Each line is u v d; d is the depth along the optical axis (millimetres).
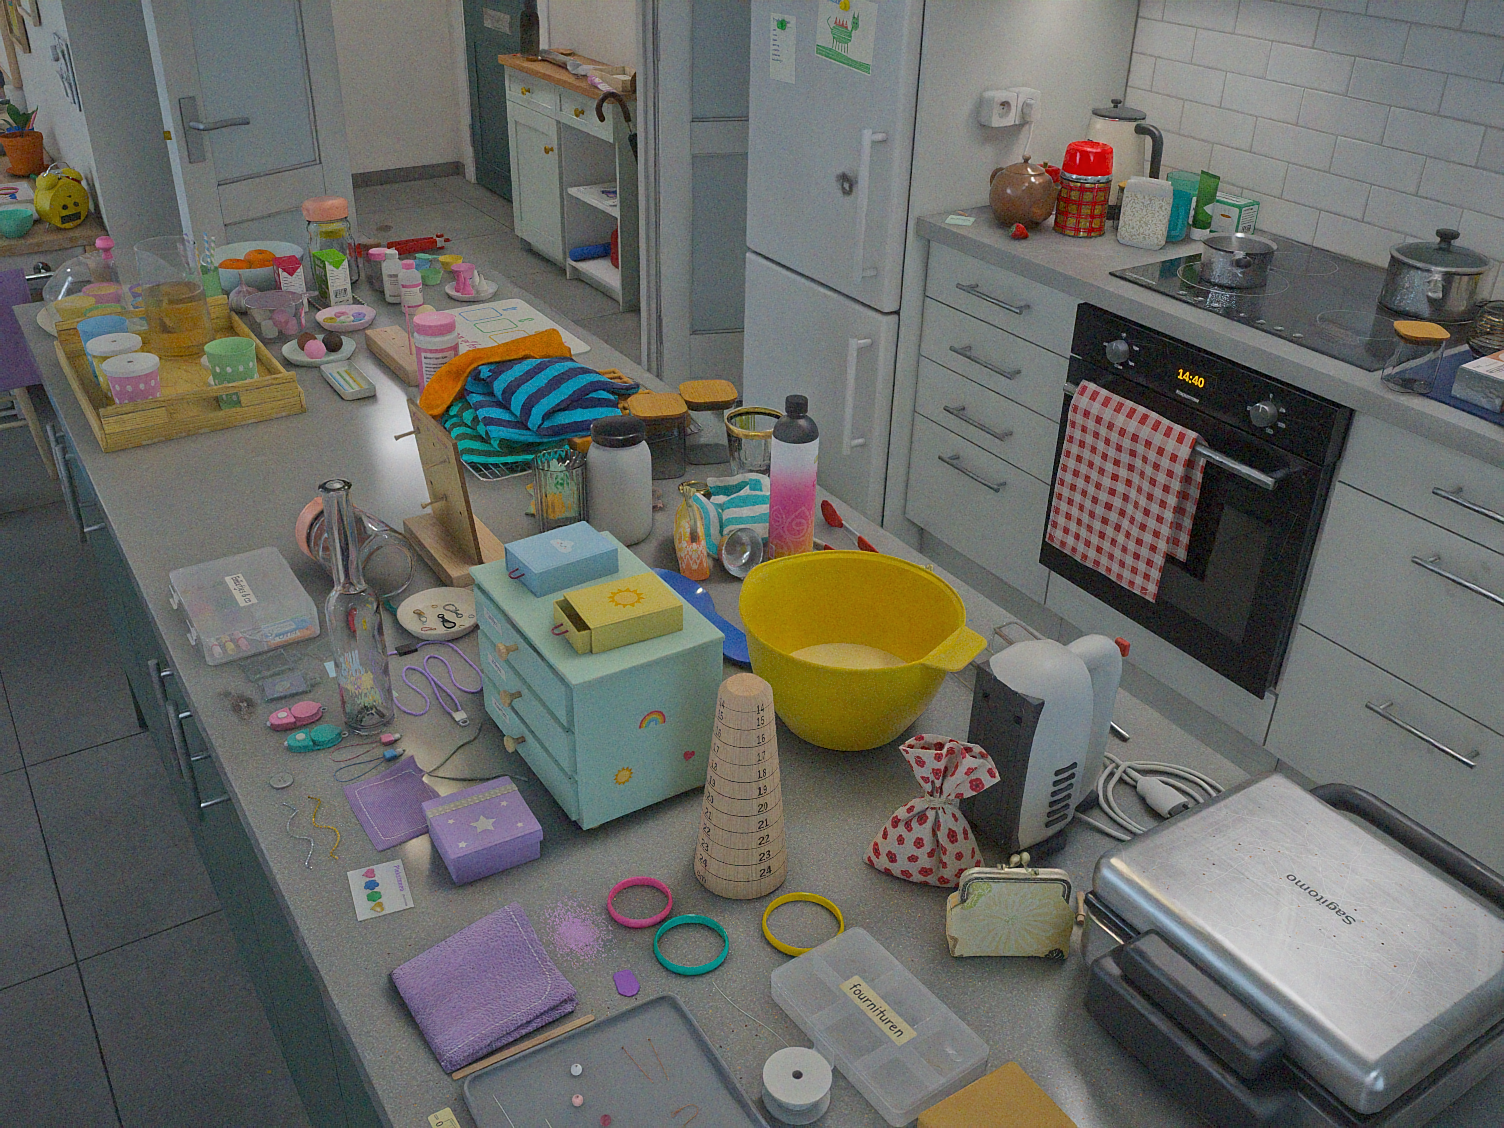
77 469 2348
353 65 6309
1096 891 988
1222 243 2598
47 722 2757
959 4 2734
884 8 2759
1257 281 2511
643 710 1122
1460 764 2171
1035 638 1385
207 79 3017
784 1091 903
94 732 2732
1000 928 1022
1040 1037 975
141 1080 1994
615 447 1534
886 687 1177
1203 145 2963
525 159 5404
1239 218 2803
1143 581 2522
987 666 1083
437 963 997
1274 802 1030
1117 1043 971
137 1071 2008
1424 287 2359
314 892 1088
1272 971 879
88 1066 2013
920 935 1061
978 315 2894
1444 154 2505
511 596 1177
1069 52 2953
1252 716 2526
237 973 2182
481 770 1229
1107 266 2633
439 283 2452
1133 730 1304
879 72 2825
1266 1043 852
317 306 2318
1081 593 2843
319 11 3169
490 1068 927
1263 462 2303
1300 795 1038
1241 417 2319
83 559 3346
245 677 1350
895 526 3320
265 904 1515
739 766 1037
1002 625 1413
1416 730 2181
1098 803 1207
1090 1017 992
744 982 1015
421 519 1602
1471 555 2062
